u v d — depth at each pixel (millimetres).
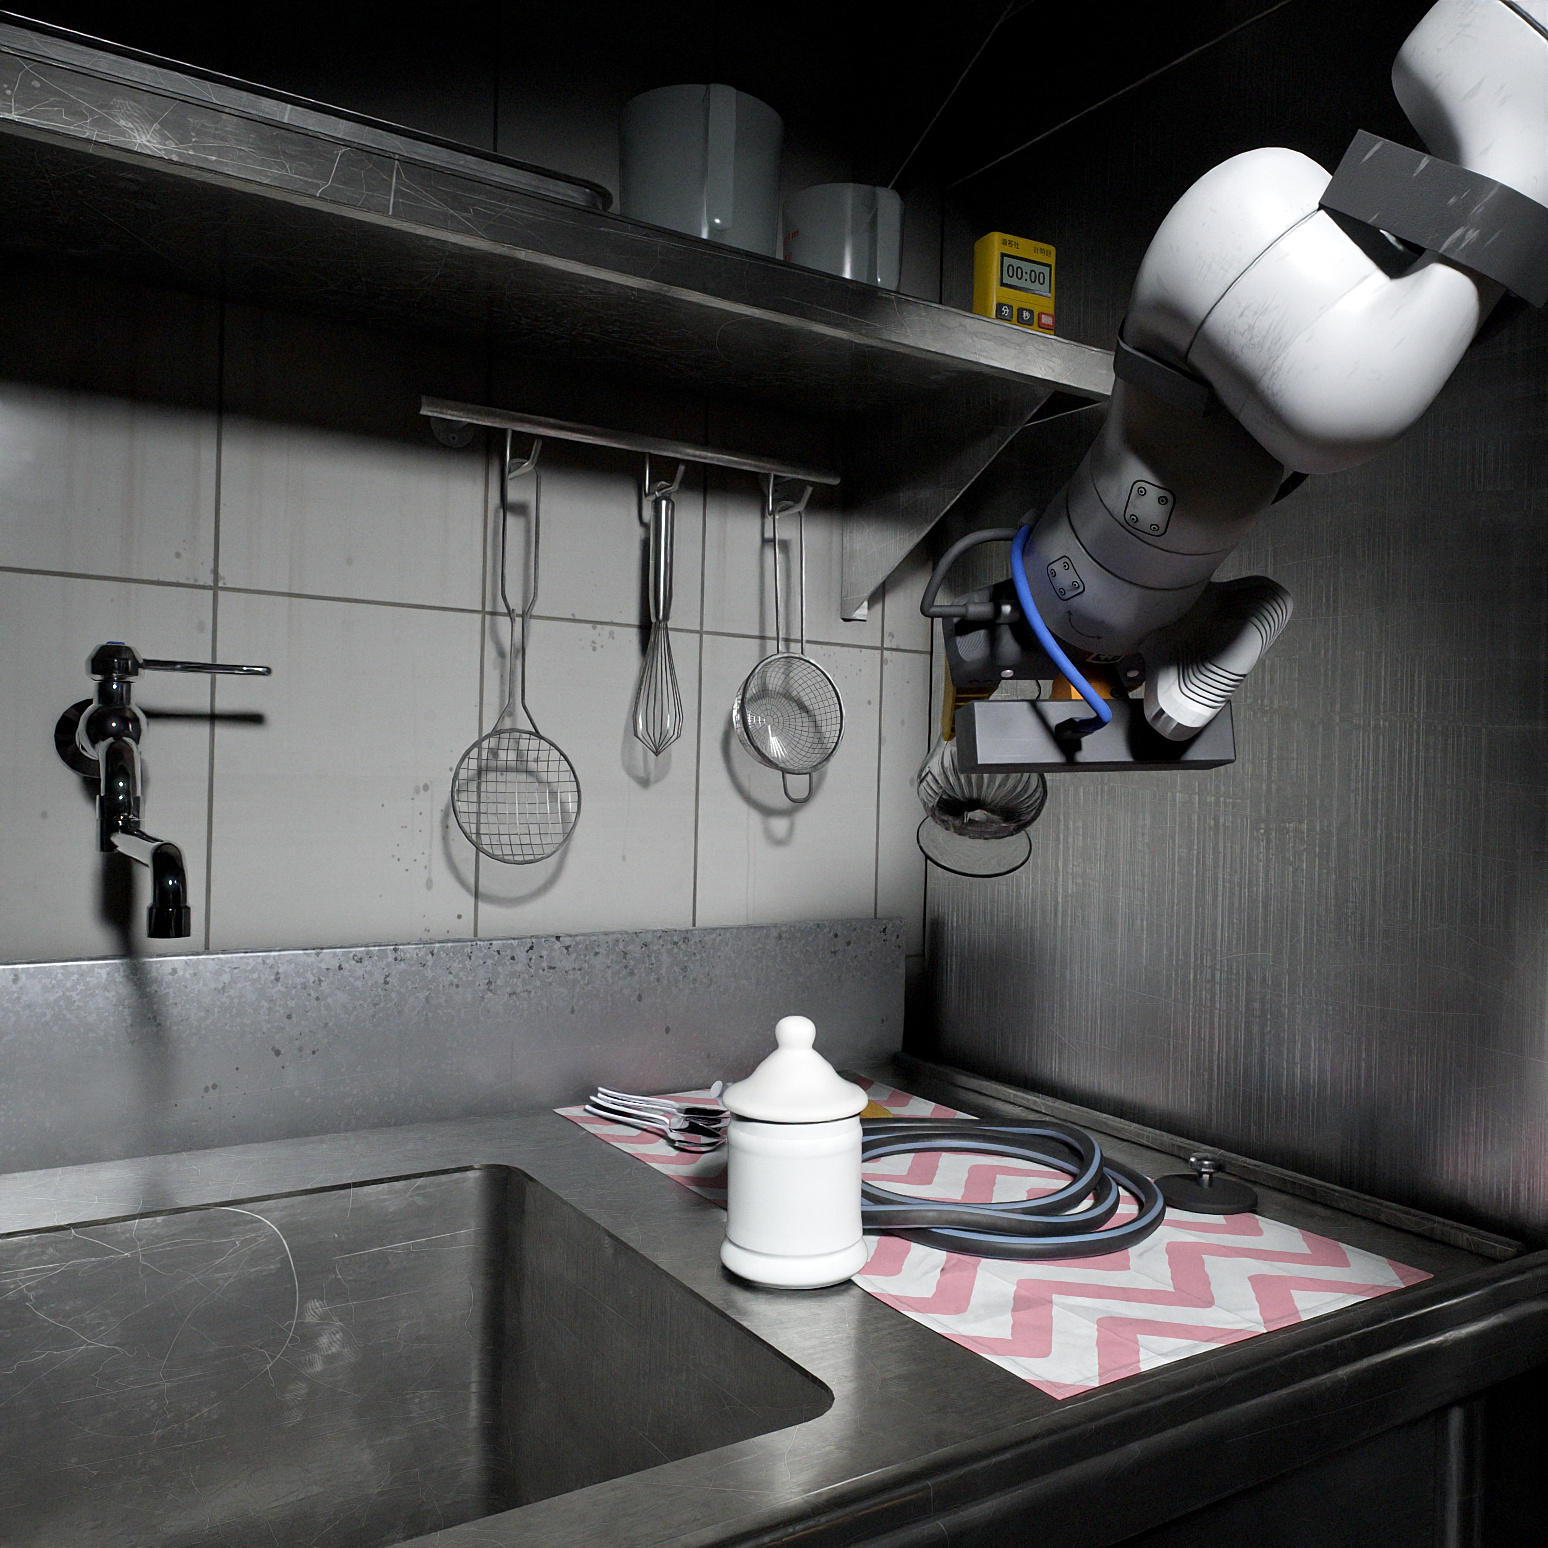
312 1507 866
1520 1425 808
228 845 961
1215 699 552
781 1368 636
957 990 1255
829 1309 688
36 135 637
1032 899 1173
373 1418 887
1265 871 970
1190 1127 1022
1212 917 1009
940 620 1287
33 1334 777
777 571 1118
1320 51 945
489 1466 925
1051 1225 783
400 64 1020
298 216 800
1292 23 965
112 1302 800
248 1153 934
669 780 1157
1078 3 1147
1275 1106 959
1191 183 1040
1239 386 427
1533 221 379
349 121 744
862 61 1240
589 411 1110
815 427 1235
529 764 1086
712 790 1181
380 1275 888
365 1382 883
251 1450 845
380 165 717
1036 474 1179
